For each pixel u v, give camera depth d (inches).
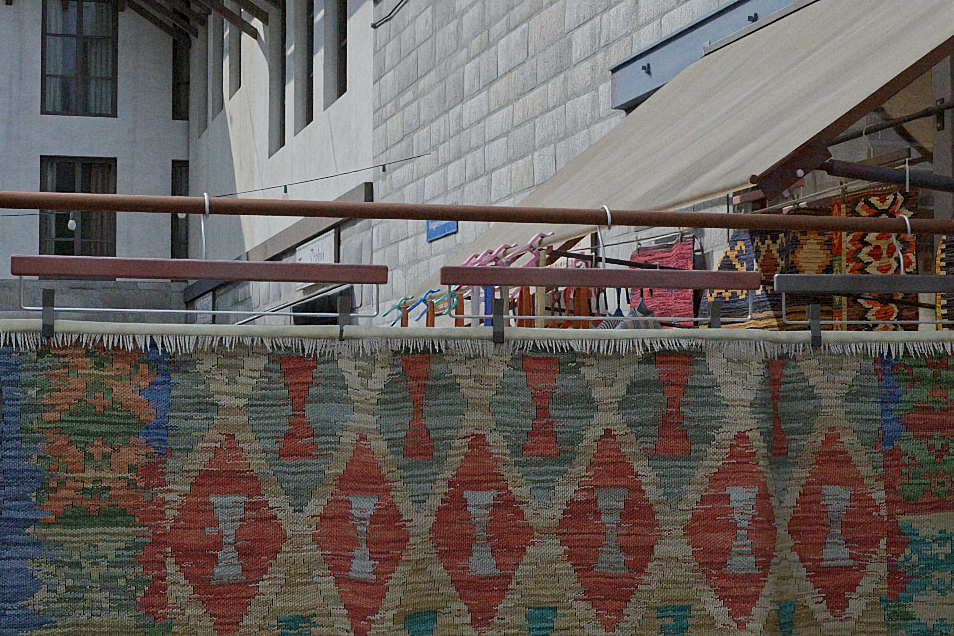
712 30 207.58
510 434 88.13
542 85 275.90
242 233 583.91
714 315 91.01
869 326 170.27
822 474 92.27
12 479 81.61
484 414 87.73
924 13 115.91
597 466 89.08
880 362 93.43
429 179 343.58
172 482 83.56
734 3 201.12
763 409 90.01
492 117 302.18
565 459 88.77
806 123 99.92
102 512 82.67
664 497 89.83
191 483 83.79
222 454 84.24
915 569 93.27
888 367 93.52
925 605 93.31
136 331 83.37
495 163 300.16
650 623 89.49
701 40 210.69
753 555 89.44
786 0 188.67
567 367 88.97
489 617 87.36
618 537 89.20
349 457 85.31
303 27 494.39
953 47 97.24
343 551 85.21
